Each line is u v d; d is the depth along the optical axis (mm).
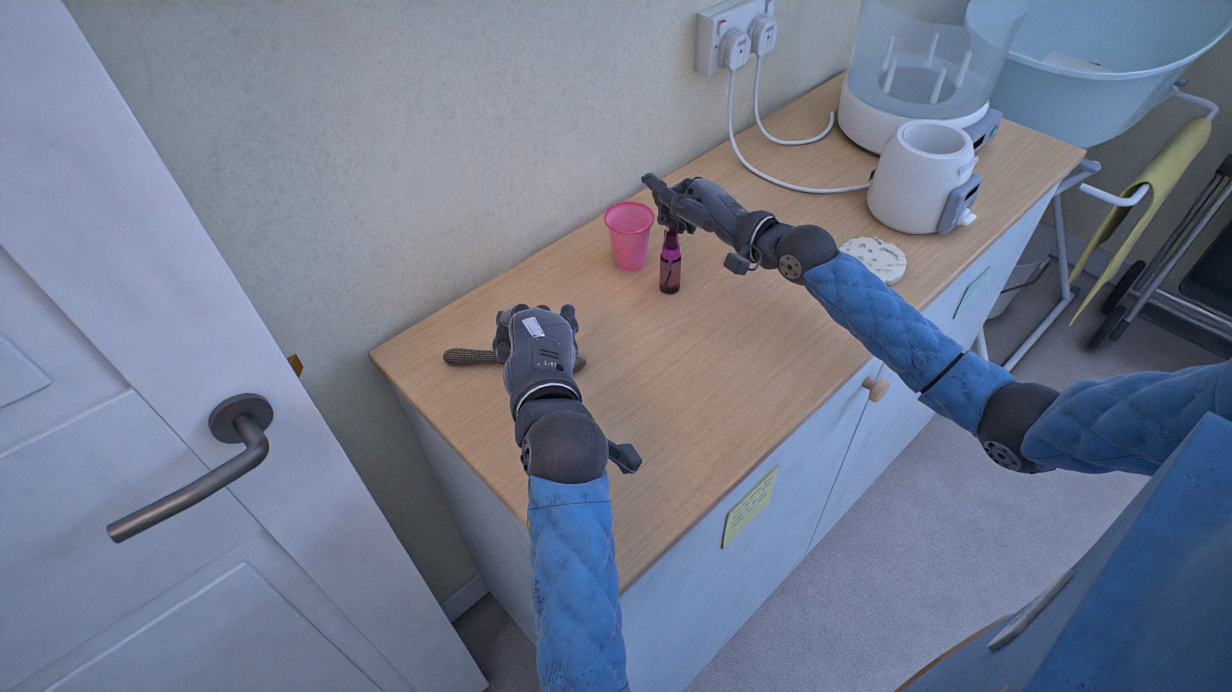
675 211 862
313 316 823
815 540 1489
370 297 868
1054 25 1717
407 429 1057
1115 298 1994
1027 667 329
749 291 948
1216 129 1782
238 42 610
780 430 794
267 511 709
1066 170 1131
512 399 609
